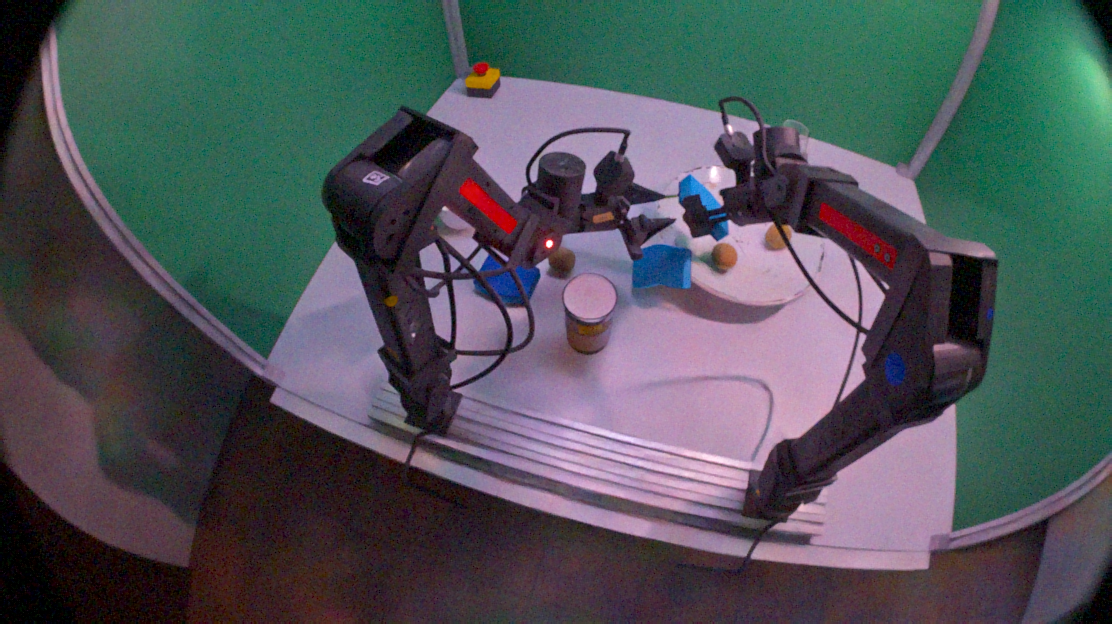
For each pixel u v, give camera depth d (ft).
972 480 1.702
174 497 3.677
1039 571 2.930
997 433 1.604
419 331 1.488
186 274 1.596
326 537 4.203
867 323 2.410
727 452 2.063
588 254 2.658
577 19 3.022
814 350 2.328
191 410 4.076
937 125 2.555
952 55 2.068
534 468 1.945
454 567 4.134
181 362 3.872
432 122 1.175
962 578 3.543
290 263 2.363
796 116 3.170
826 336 2.371
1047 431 1.156
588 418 2.164
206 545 3.914
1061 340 1.182
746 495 1.844
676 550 4.226
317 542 4.161
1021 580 3.079
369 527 4.304
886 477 1.937
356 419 2.145
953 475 1.887
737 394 2.213
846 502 1.893
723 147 1.854
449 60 3.459
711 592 3.973
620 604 3.951
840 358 2.299
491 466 2.043
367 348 2.352
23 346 1.096
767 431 2.108
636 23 2.930
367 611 3.808
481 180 1.324
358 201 1.019
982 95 1.950
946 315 0.750
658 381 2.257
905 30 2.139
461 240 2.721
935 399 0.799
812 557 1.777
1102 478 0.456
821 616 3.698
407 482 1.955
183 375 3.918
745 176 1.861
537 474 1.934
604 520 1.924
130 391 3.046
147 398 3.323
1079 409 0.909
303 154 2.221
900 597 3.638
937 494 1.846
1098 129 0.586
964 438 1.912
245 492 4.370
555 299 2.503
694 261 2.503
